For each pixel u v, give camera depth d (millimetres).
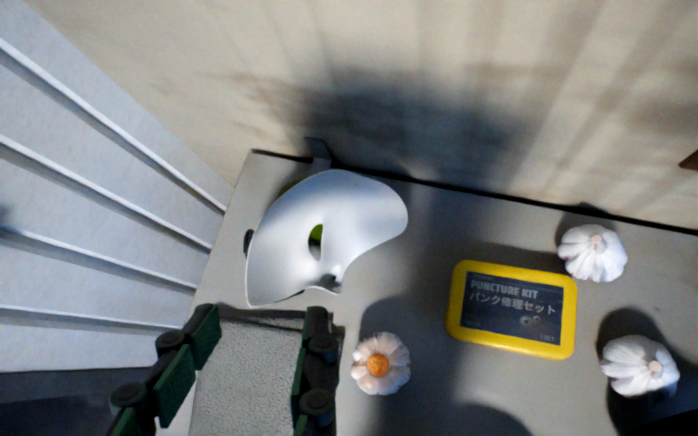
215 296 480
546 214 433
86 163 461
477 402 389
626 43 227
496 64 272
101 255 511
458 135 371
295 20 289
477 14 238
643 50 228
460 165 425
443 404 395
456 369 402
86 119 463
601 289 398
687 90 246
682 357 367
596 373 377
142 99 501
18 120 382
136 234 559
